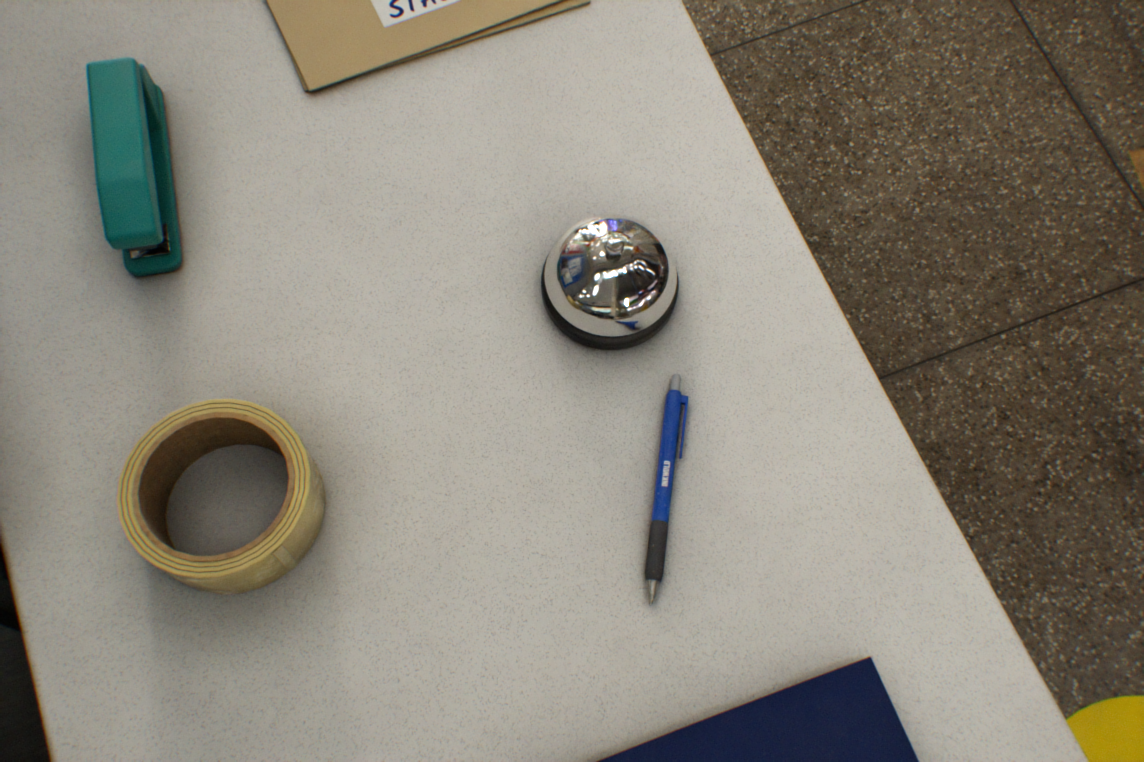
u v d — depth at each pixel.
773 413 0.716
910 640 0.670
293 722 0.645
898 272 1.816
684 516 0.691
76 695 0.647
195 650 0.657
